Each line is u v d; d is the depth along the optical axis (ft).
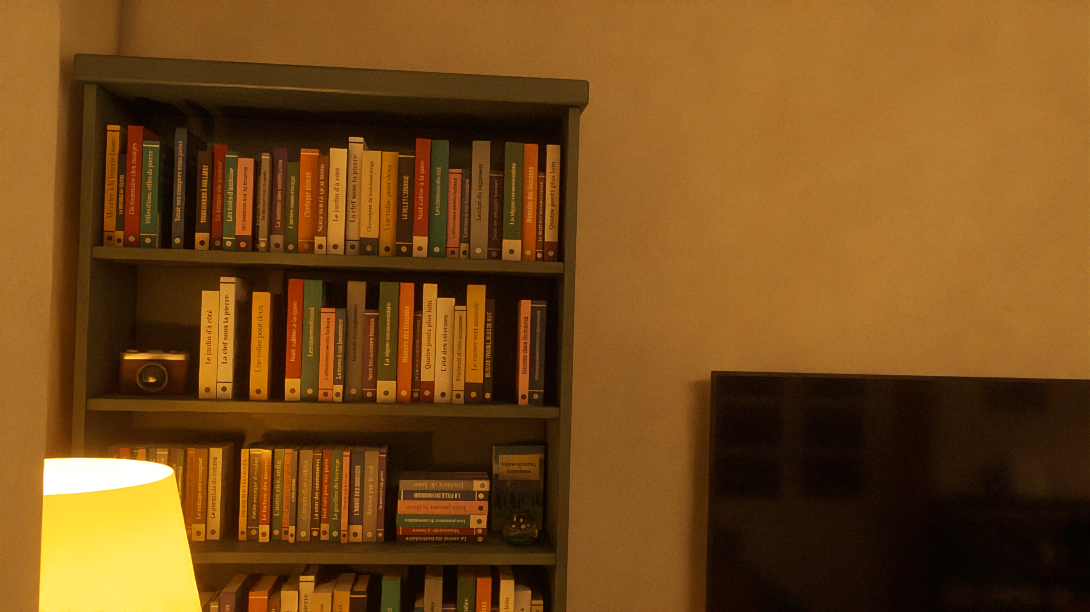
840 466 6.979
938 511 7.047
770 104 7.233
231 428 6.728
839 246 7.269
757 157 7.217
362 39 6.945
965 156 7.377
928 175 7.346
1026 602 7.102
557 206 6.204
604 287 7.091
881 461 7.010
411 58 6.977
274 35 6.885
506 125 6.737
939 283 7.342
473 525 6.262
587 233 7.084
